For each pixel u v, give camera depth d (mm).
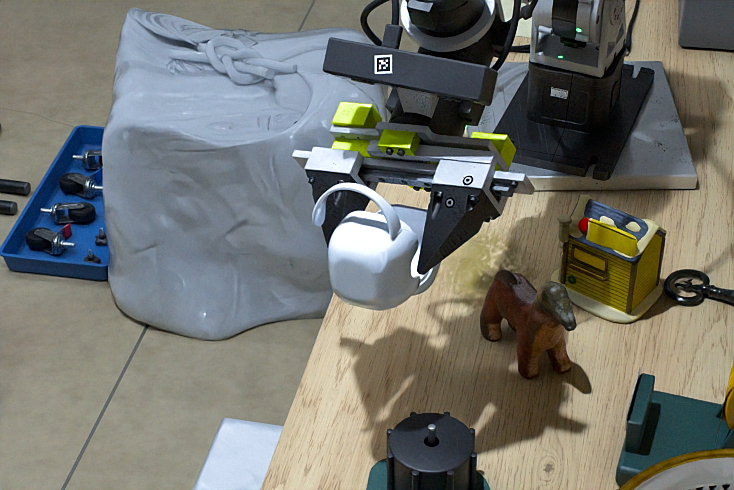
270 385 2454
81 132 2994
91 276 2664
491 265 1406
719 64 1691
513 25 1150
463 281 1388
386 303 1102
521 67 1654
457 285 1383
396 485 1162
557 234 1443
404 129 1131
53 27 3397
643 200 1486
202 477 2292
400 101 1155
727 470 971
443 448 1153
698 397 1262
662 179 1491
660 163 1505
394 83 1090
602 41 1466
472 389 1272
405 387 1275
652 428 1205
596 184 1494
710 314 1347
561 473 1195
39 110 3121
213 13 3442
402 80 1088
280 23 3403
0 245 2757
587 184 1494
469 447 1154
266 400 2426
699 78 1667
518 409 1253
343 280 1103
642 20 1771
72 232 2780
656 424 1209
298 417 1247
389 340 1323
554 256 1416
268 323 2577
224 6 3468
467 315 1349
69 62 3274
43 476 2297
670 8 1794
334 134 1180
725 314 1347
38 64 3269
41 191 2828
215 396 2434
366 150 1150
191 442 2352
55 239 2705
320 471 1199
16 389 2451
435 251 1100
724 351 1308
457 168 1105
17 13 3450
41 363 2501
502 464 1203
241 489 2271
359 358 1305
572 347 1314
